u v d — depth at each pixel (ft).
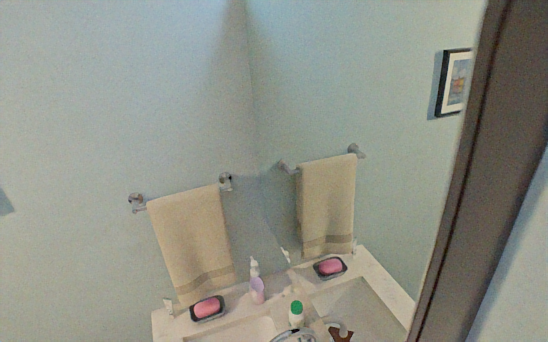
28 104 2.286
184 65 2.575
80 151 2.576
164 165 2.886
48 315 3.142
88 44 2.264
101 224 2.920
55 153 2.509
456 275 1.144
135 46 2.388
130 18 2.290
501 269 1.242
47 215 2.699
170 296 3.587
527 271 1.144
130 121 2.618
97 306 3.304
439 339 1.372
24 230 2.681
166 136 2.777
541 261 1.093
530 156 0.979
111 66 2.389
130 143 2.696
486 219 1.047
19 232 2.674
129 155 2.737
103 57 2.341
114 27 2.278
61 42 2.194
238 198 3.322
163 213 2.803
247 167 3.195
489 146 0.876
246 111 2.931
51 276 2.964
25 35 2.109
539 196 1.046
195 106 2.750
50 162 2.523
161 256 3.307
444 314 1.265
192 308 3.551
